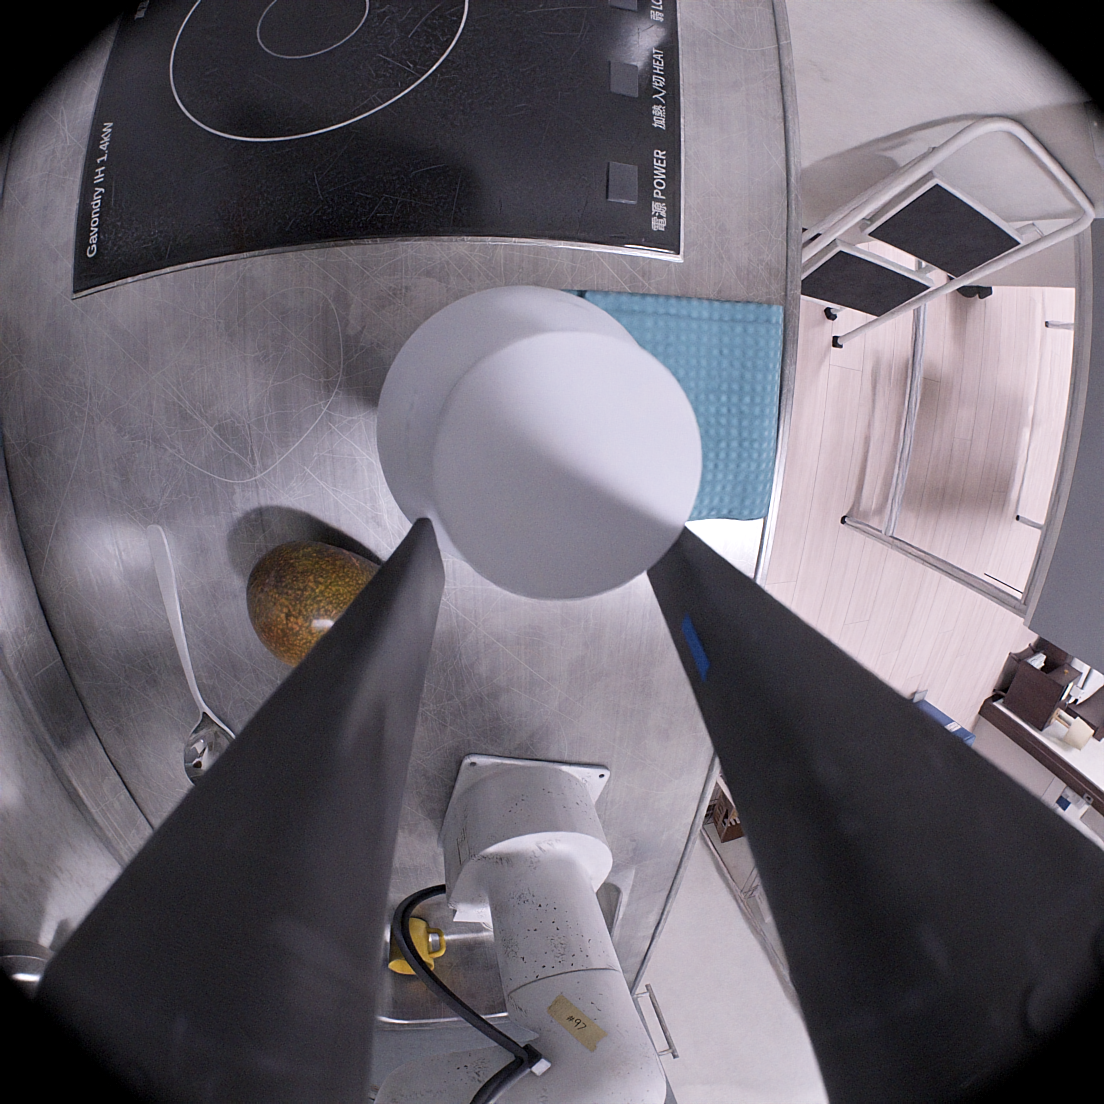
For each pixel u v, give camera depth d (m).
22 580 0.211
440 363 0.087
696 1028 0.946
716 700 0.059
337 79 0.173
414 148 0.203
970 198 0.486
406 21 0.165
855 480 1.393
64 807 0.221
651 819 0.442
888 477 1.425
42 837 0.185
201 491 0.246
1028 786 1.891
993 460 1.554
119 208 0.164
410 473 0.095
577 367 0.063
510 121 0.207
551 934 0.247
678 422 0.069
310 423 0.250
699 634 0.065
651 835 0.454
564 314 0.090
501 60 0.189
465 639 0.321
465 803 0.351
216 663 0.285
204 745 0.295
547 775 0.362
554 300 0.092
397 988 0.627
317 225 0.207
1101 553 0.588
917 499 1.498
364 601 0.069
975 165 0.452
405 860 0.392
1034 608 0.760
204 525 0.253
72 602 0.240
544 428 0.065
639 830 0.445
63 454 0.208
